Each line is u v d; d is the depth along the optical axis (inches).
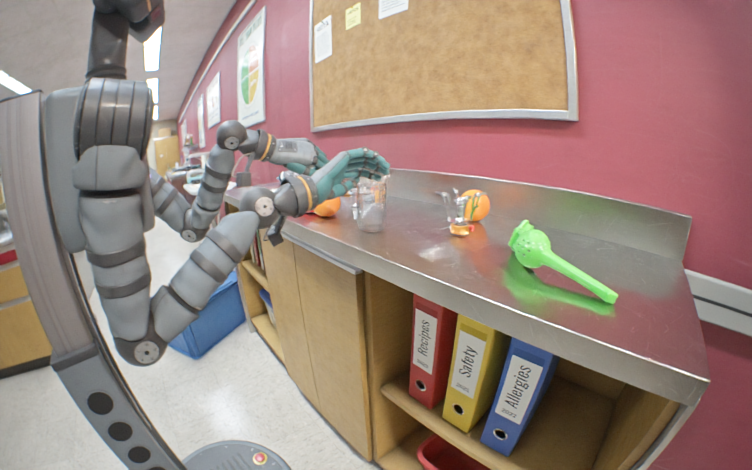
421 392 25.72
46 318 9.11
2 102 4.92
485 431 20.38
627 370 8.63
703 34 9.45
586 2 16.70
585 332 10.35
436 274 16.74
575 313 11.81
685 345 7.82
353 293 24.71
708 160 13.08
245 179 18.73
